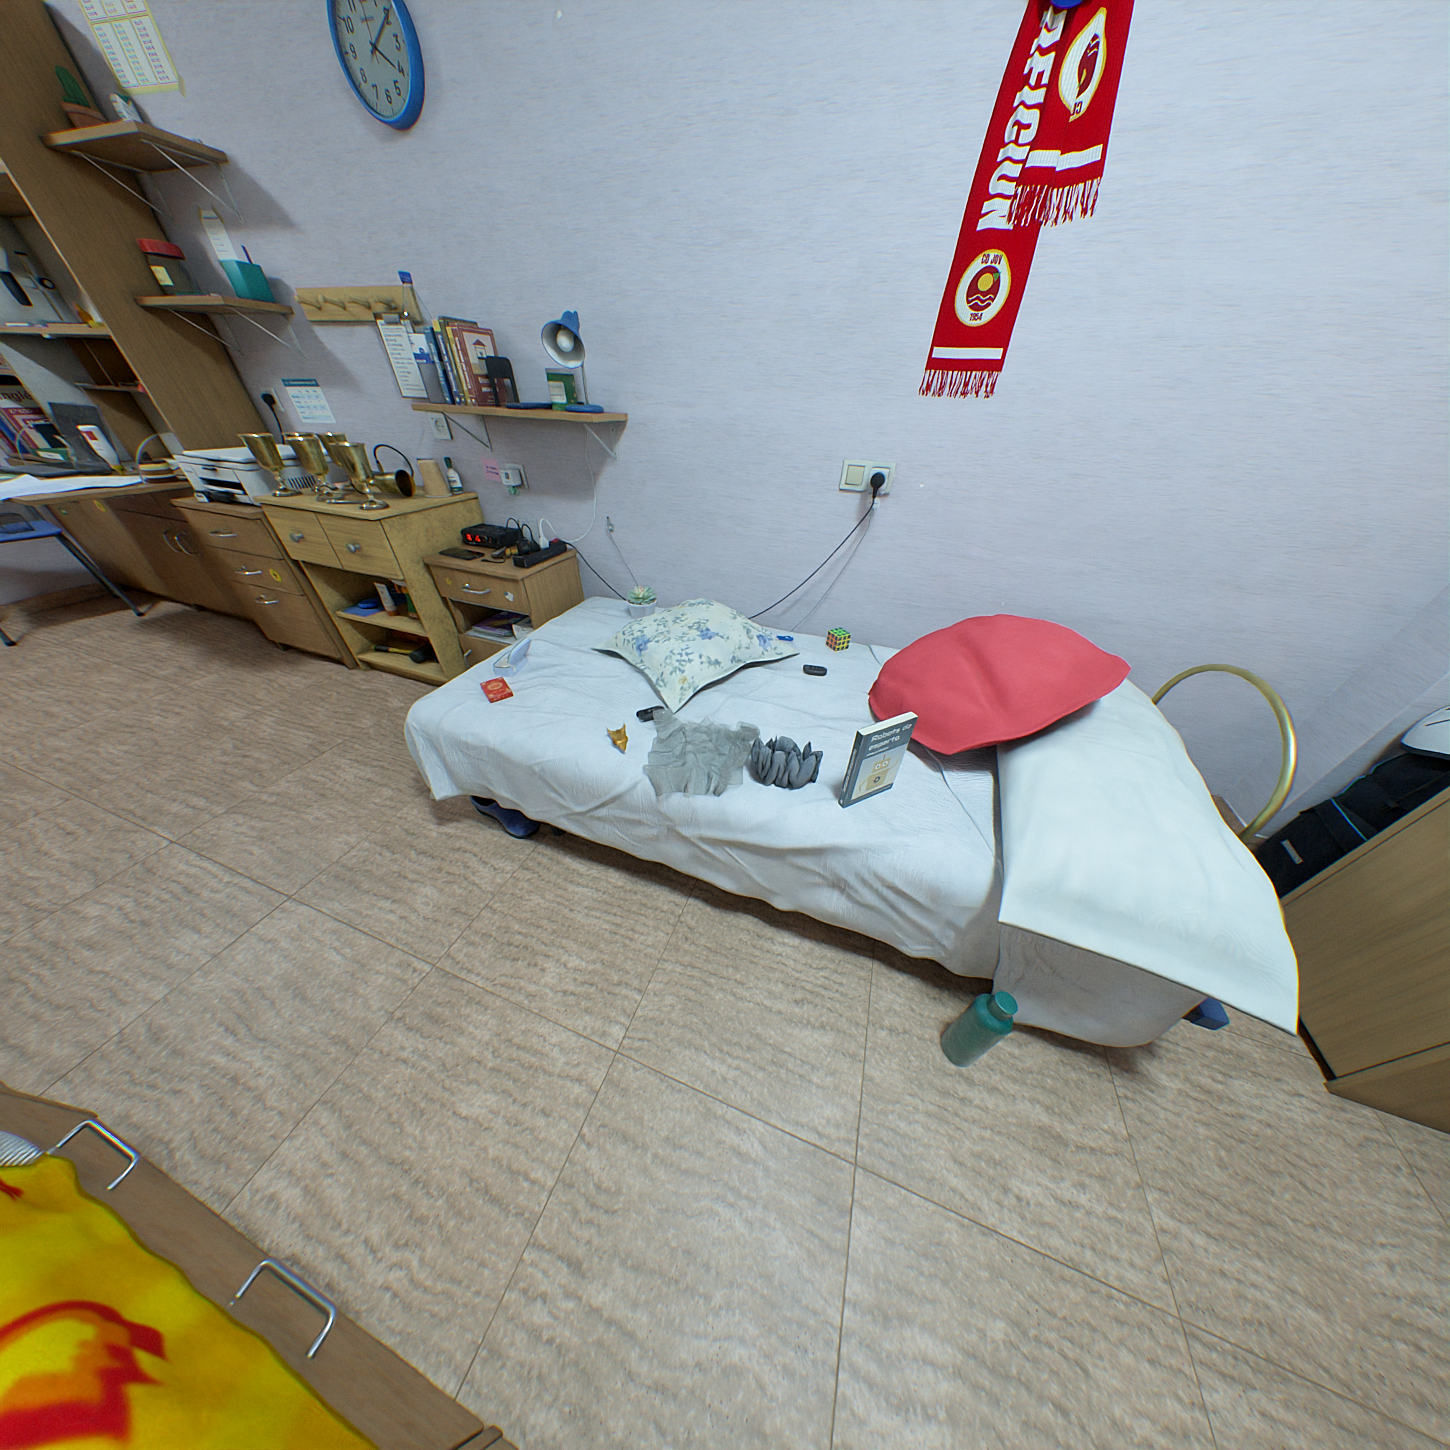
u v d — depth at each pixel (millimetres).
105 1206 518
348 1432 408
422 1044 906
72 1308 383
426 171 1223
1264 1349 647
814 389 1212
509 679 1230
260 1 1135
